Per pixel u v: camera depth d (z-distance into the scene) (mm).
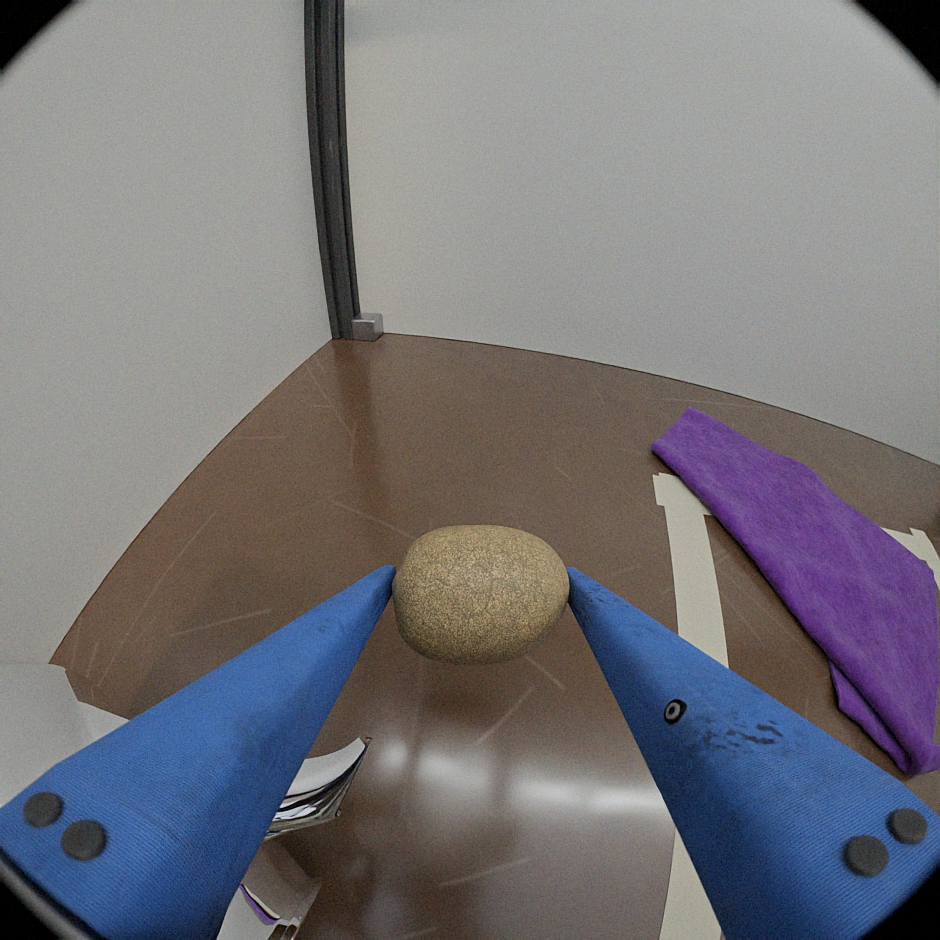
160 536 224
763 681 163
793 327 316
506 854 115
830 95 146
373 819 124
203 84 151
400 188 333
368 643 186
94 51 69
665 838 113
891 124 129
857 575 197
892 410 319
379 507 254
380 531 239
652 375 407
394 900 98
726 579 215
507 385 371
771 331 329
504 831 122
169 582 199
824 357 322
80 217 123
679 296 342
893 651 153
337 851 111
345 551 227
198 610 189
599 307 376
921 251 192
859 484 287
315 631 65
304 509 250
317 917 87
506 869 110
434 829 122
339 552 226
